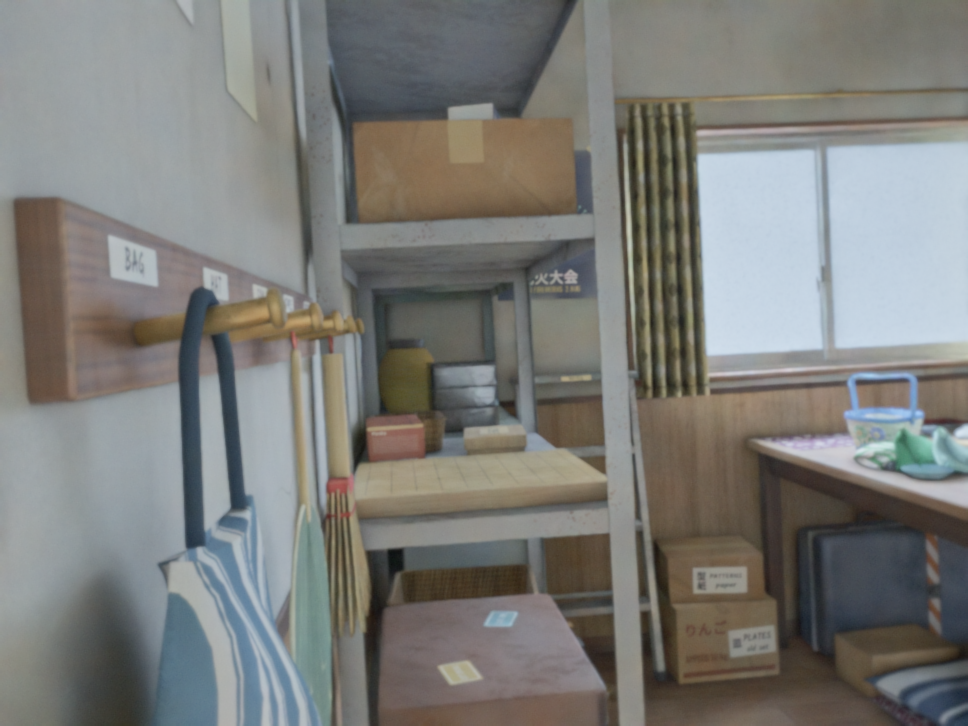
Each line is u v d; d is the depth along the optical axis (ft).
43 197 0.937
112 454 1.190
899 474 7.163
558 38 4.706
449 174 3.756
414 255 5.043
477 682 4.041
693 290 9.637
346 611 3.071
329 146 3.552
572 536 9.710
